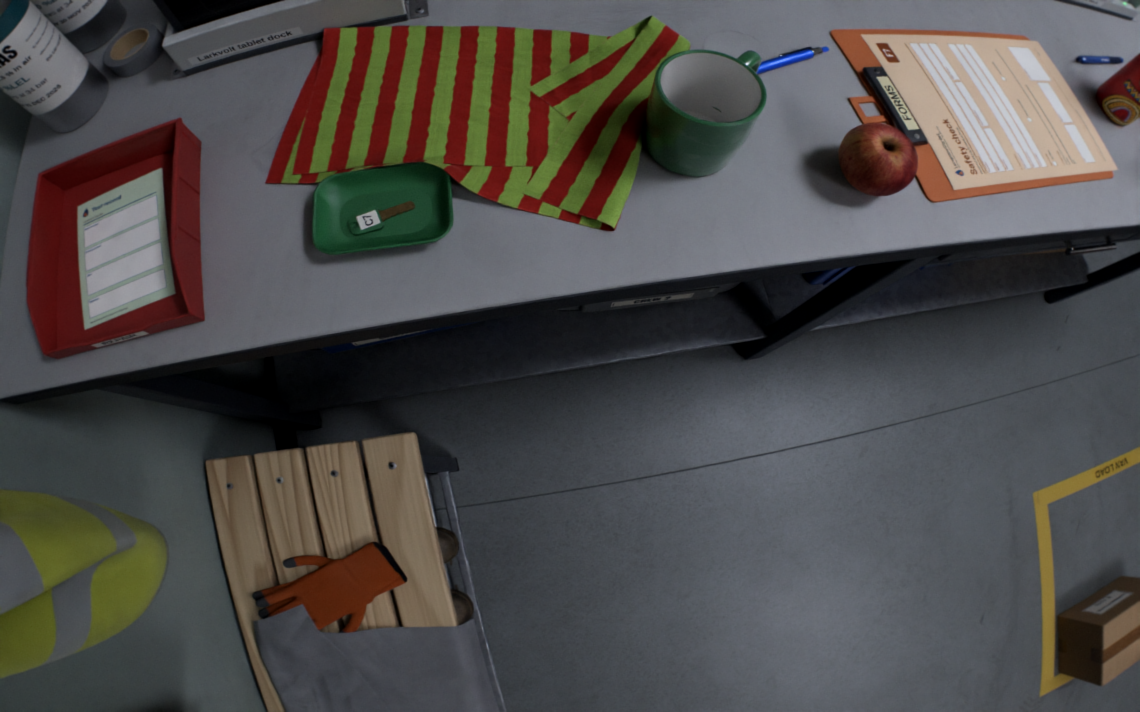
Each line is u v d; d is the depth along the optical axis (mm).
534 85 525
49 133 531
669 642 1264
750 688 1236
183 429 893
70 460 597
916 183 513
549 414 1369
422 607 860
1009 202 512
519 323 1207
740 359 1394
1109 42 579
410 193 502
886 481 1334
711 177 510
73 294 484
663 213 503
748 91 447
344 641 828
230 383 1102
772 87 532
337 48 533
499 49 534
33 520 346
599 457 1350
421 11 546
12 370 475
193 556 818
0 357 477
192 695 671
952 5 570
